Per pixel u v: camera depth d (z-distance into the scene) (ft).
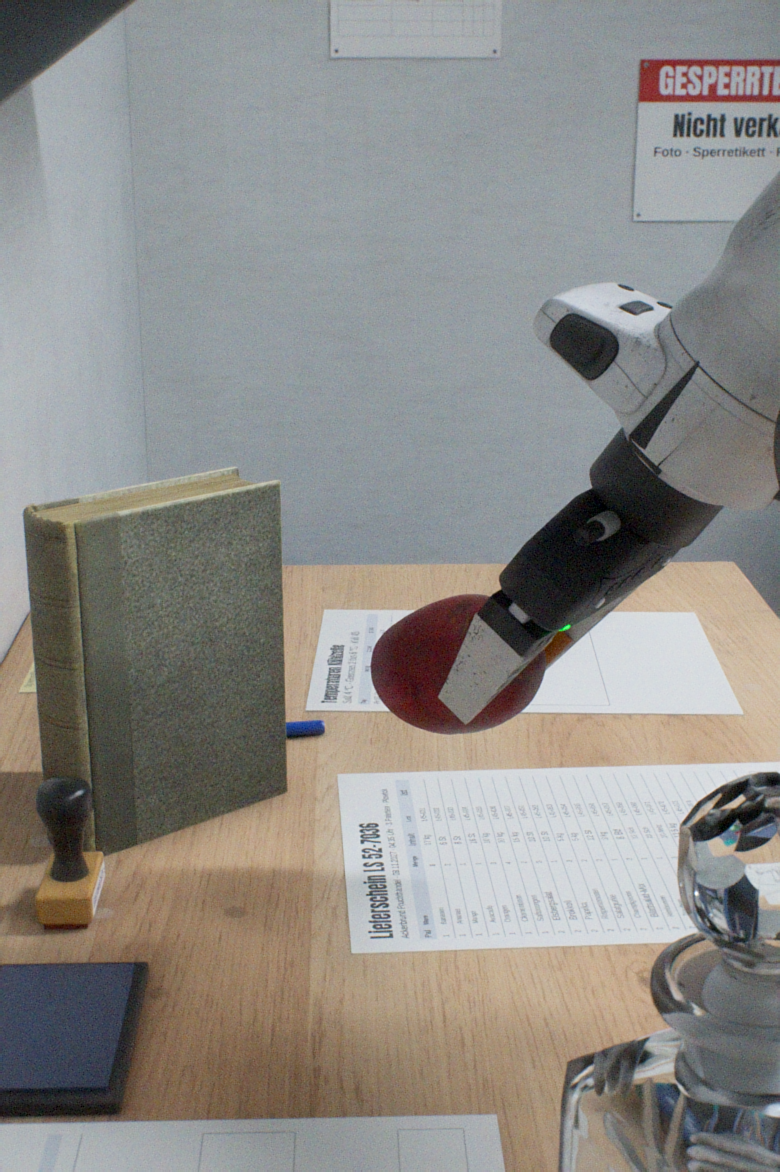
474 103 6.568
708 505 2.299
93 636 2.778
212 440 6.991
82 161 5.198
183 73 6.491
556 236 6.755
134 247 6.488
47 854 2.923
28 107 4.304
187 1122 2.180
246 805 3.110
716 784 3.206
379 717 3.536
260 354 6.875
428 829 3.016
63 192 4.836
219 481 2.996
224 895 2.781
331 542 7.162
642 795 3.158
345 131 6.586
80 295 5.134
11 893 2.786
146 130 6.558
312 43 6.470
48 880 2.691
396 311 6.835
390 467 7.059
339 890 2.798
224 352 6.867
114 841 2.920
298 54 6.482
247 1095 2.243
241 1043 2.362
